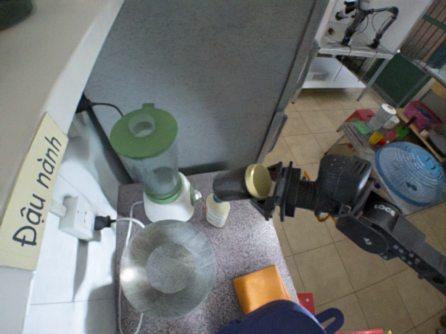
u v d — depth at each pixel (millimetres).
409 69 2377
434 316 1144
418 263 229
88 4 146
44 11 140
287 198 331
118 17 329
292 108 2374
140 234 421
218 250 619
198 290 374
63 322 296
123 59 402
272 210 322
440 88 1670
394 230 235
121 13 324
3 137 56
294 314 371
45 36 105
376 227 247
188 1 332
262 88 552
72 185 418
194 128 641
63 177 386
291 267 1356
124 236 624
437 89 1701
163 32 373
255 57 463
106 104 413
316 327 350
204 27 381
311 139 2090
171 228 441
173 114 572
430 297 1220
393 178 1205
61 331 285
